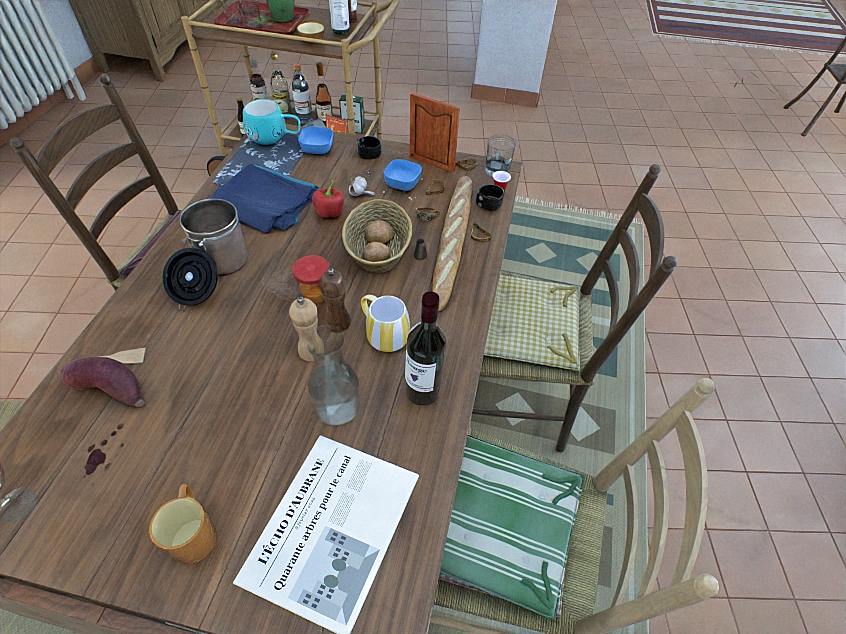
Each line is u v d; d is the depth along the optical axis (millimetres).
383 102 3332
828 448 1928
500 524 1206
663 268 1180
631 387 2059
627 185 2880
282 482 1000
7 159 2822
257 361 1169
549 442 1899
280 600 870
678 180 2926
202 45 3720
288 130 1672
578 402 1620
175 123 3095
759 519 1755
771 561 1672
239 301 1276
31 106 2890
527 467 1295
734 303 2362
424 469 1027
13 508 952
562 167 2962
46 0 2992
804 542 1713
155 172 1794
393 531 945
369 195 1547
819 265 2537
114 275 1697
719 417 1993
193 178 2779
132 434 1050
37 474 993
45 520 941
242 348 1190
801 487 1831
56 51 2990
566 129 3210
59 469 1000
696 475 926
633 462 1193
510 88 3308
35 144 2915
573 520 1230
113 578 886
